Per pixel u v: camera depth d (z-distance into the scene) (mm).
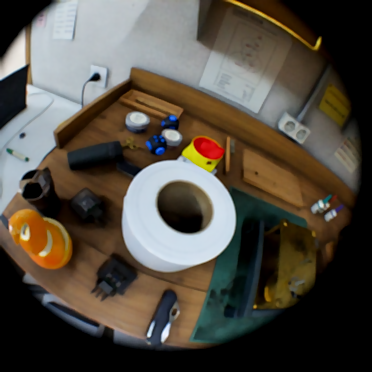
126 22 439
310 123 448
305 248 212
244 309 170
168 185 245
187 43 445
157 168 253
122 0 380
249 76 446
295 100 429
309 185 524
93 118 440
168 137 429
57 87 714
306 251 207
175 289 227
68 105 701
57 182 296
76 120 366
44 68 654
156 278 235
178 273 249
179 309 202
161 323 168
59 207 261
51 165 315
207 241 195
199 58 466
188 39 435
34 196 227
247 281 216
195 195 263
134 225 188
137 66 544
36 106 642
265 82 437
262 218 366
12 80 409
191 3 350
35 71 682
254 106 499
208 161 329
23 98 557
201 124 558
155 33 448
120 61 547
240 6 175
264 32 338
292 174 531
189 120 554
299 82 387
